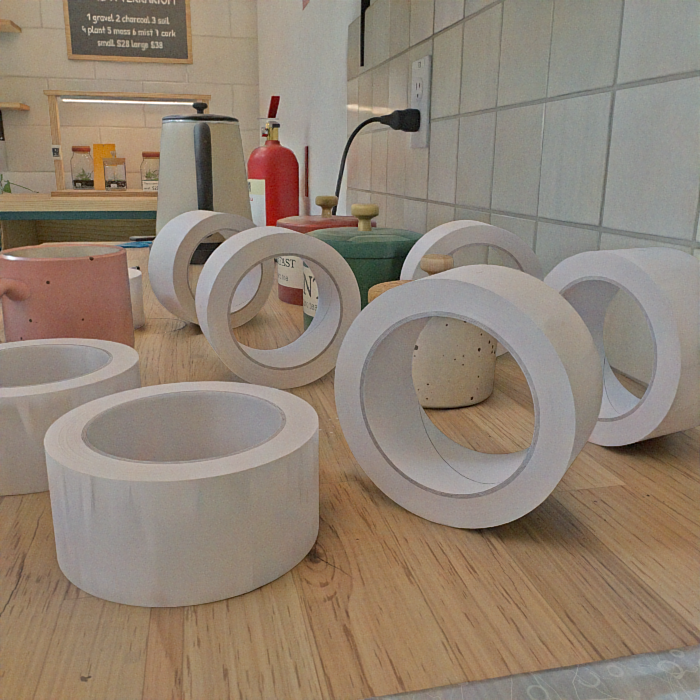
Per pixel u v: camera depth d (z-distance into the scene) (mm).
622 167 490
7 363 381
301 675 205
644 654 211
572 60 547
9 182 2973
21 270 413
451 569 260
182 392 311
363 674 206
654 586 250
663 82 444
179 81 3121
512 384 481
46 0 2927
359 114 1255
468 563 264
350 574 256
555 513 302
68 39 2971
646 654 211
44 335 421
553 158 582
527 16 617
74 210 2576
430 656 214
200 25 3081
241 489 233
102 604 237
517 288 272
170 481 224
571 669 203
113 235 3206
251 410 307
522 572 258
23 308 419
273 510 245
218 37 3110
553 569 260
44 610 234
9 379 383
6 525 288
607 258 355
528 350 255
